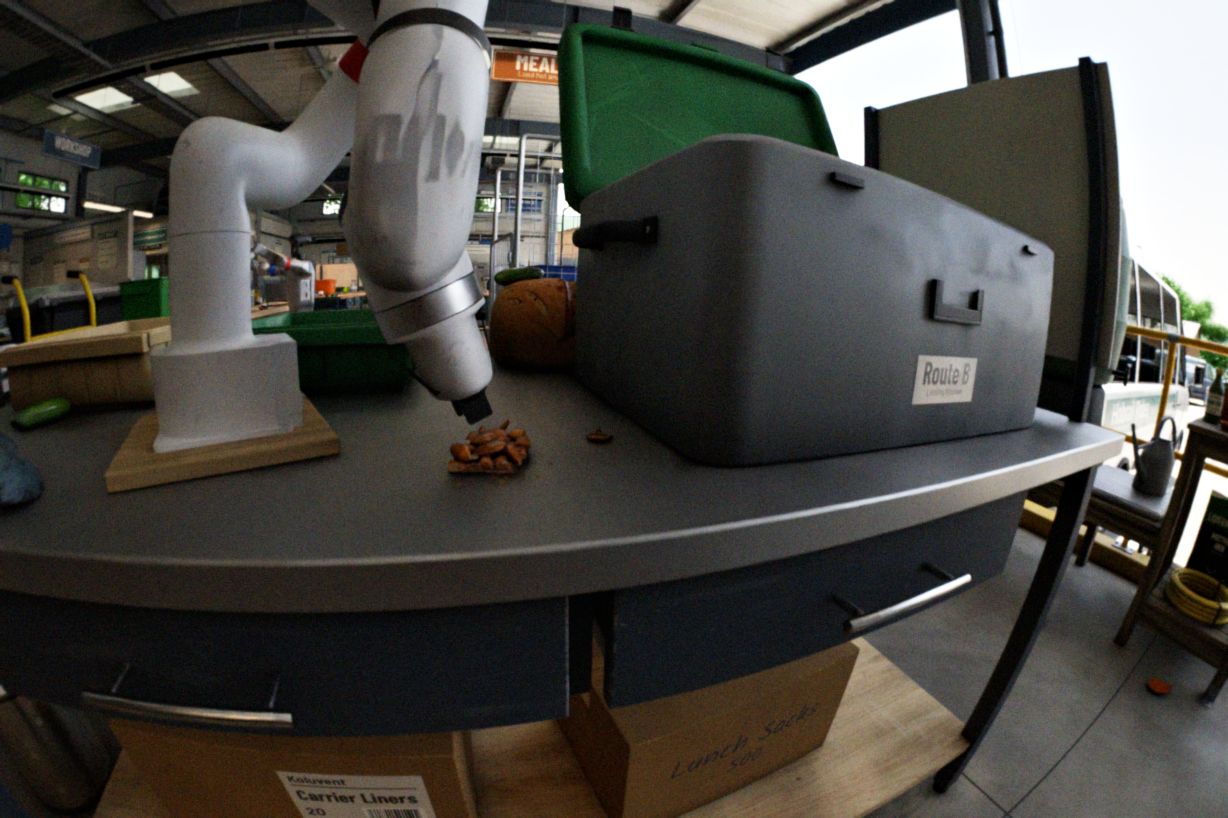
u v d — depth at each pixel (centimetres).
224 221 32.2
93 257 481.4
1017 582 159.9
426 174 24.3
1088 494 60.1
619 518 30.8
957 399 48.6
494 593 26.5
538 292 77.3
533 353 76.5
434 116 23.5
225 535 23.5
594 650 75.6
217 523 24.6
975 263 45.2
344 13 28.2
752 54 492.7
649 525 30.0
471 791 60.5
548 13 417.0
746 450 39.7
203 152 29.0
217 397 33.2
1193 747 56.7
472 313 32.9
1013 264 48.1
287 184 39.2
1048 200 66.4
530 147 1057.4
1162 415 138.0
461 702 30.1
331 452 37.5
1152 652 99.5
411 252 25.2
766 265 36.3
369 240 24.5
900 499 35.5
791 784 72.4
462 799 50.9
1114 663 101.8
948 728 79.2
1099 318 59.2
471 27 23.8
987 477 39.9
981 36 181.5
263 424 36.3
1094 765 69.4
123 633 21.1
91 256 479.4
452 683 29.6
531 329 76.1
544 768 76.6
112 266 499.5
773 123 92.2
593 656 74.1
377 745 47.7
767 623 37.0
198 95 501.4
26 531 17.4
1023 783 73.4
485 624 29.2
